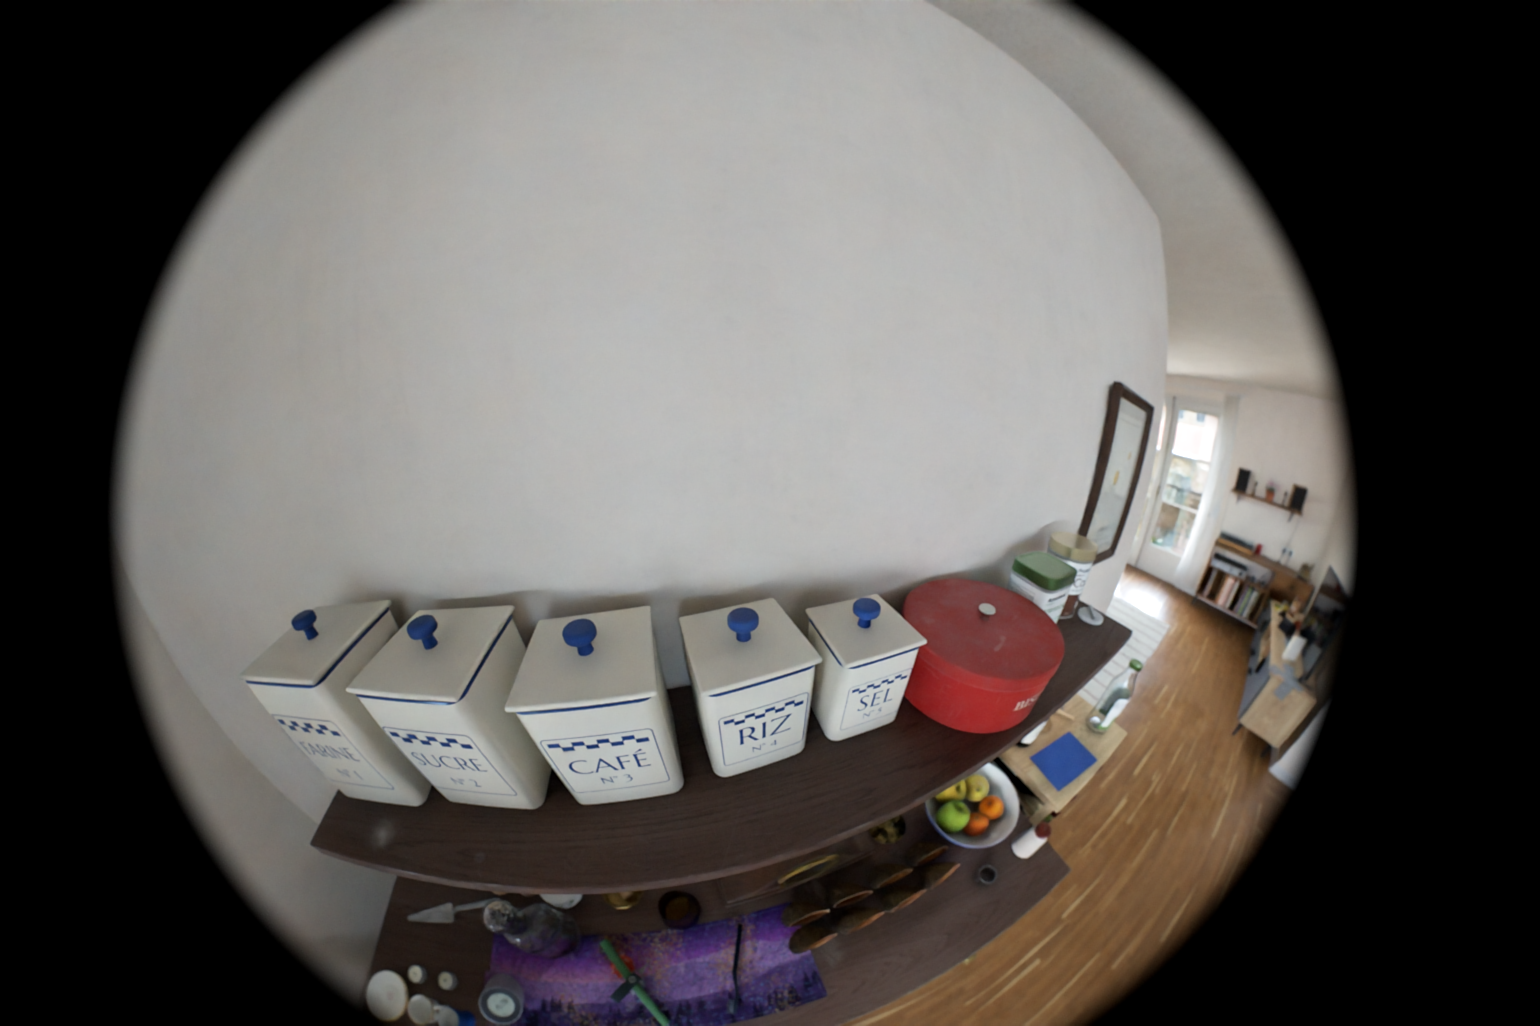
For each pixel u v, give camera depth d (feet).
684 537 1.049
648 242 0.736
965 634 0.992
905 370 1.037
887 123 0.689
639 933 1.227
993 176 0.818
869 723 0.952
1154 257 1.210
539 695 0.618
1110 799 2.592
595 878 0.551
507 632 0.813
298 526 0.665
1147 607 6.481
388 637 0.734
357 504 0.731
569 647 0.777
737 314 0.862
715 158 0.674
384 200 0.450
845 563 1.239
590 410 0.858
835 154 0.722
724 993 0.867
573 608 1.037
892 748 0.902
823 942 1.127
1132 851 1.653
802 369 0.959
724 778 0.866
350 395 0.628
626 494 0.960
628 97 0.533
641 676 0.689
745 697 0.748
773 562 1.158
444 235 0.569
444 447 0.775
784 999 0.812
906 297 0.947
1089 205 0.938
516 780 0.658
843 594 1.290
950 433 1.169
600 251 0.715
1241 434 3.921
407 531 0.811
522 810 0.702
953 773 0.765
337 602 0.787
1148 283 1.267
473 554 0.895
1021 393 1.206
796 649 0.822
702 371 0.896
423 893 1.059
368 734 0.528
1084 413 1.391
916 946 0.984
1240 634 3.638
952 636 0.996
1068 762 1.799
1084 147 0.777
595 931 1.197
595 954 1.040
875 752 0.899
